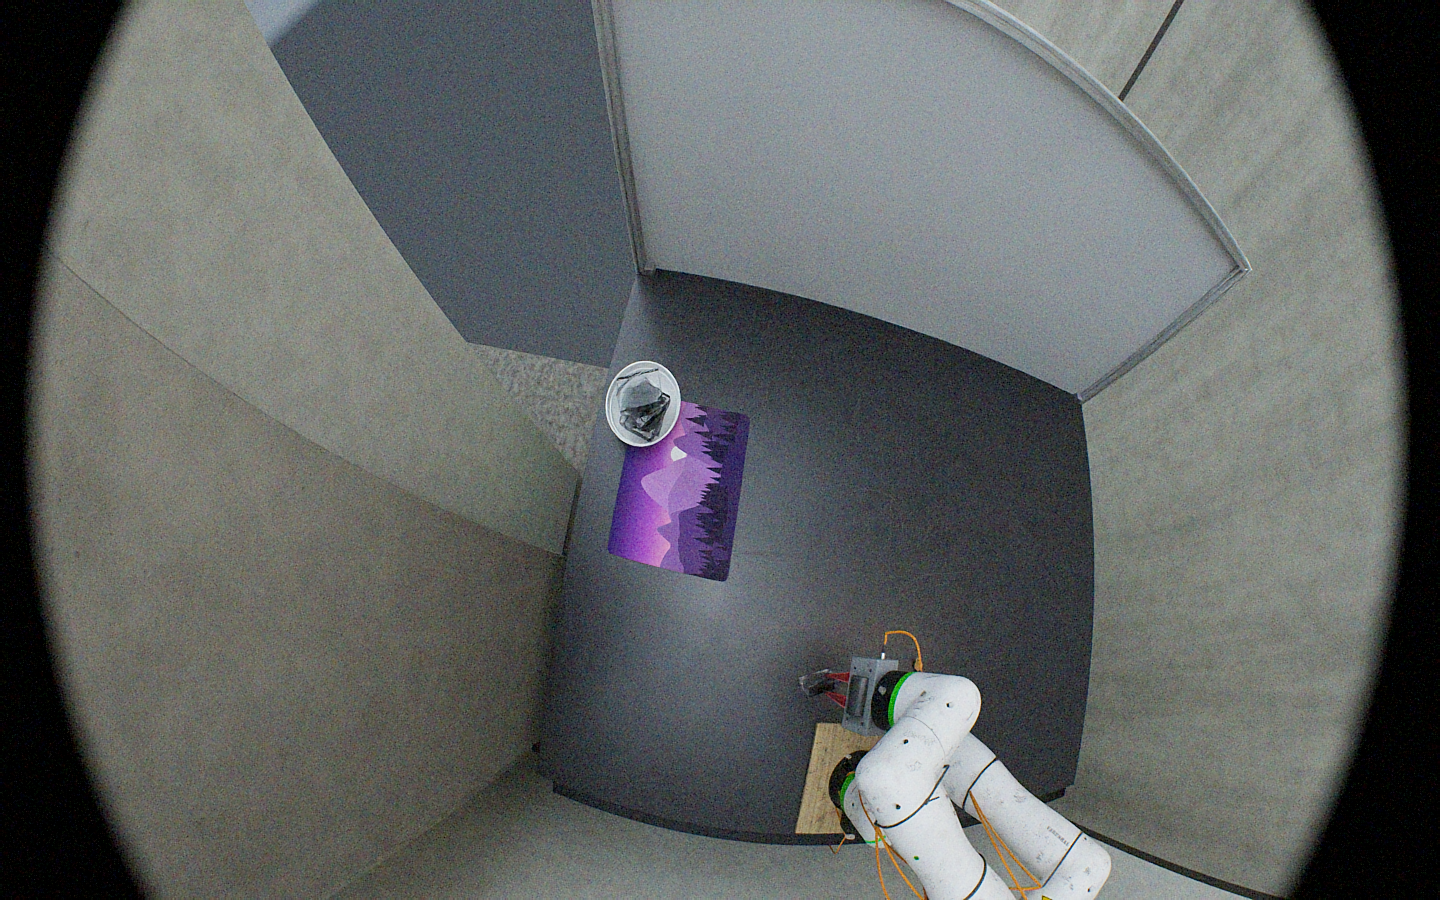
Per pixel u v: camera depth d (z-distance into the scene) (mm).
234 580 144
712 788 792
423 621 449
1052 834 319
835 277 1083
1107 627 1122
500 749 682
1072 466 1061
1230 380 583
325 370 445
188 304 158
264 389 315
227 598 134
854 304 1160
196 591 102
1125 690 896
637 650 892
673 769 805
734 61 608
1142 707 770
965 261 874
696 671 883
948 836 331
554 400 2038
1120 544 1157
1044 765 755
